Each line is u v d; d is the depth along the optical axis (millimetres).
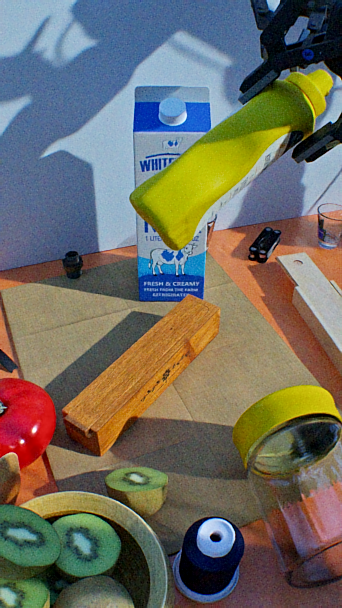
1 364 592
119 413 488
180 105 531
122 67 617
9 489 372
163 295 668
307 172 807
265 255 763
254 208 817
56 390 557
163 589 326
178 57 631
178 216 361
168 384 559
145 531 359
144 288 662
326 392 445
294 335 633
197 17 605
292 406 419
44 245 734
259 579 399
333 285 669
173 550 417
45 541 331
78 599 302
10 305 669
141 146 543
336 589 388
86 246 759
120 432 505
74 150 664
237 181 374
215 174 366
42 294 687
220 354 602
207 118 542
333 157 805
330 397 448
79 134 653
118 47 599
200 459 491
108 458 491
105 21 575
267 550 420
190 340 564
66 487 464
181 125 537
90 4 556
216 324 610
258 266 745
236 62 659
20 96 597
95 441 476
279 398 428
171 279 653
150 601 325
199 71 651
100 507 378
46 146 648
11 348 613
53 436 510
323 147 381
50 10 546
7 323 647
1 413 457
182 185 361
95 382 511
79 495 382
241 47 648
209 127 536
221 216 805
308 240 801
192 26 611
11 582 320
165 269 643
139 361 533
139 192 371
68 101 621
